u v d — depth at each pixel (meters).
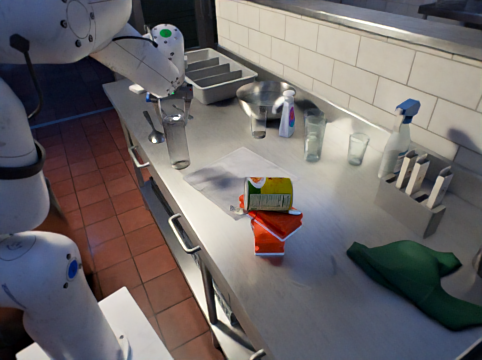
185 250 0.938
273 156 1.100
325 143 1.150
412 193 0.791
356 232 0.814
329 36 1.148
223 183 0.995
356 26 1.017
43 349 0.475
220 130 1.259
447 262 0.714
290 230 0.745
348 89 1.152
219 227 0.851
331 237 0.805
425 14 2.770
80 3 0.340
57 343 0.459
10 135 0.340
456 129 0.864
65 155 2.814
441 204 0.758
